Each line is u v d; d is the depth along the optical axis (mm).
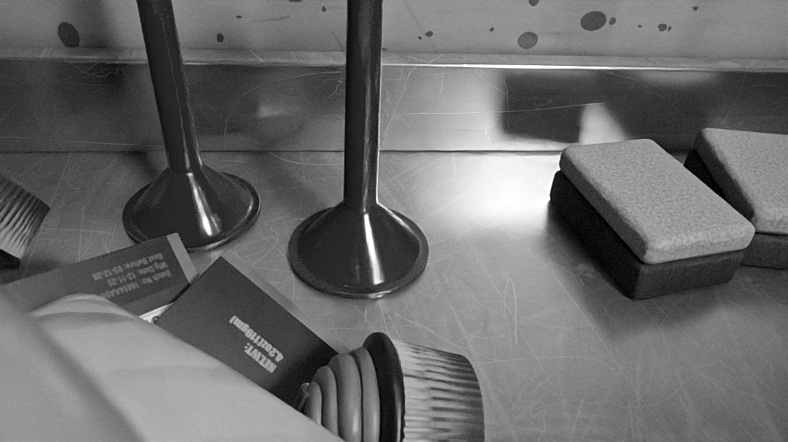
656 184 341
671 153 455
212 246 336
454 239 357
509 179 413
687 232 306
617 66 408
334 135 419
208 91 390
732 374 286
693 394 276
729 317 317
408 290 320
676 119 438
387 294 314
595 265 345
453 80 402
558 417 262
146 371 169
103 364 166
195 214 337
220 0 379
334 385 204
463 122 422
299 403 210
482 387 272
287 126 411
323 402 203
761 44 433
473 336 297
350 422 193
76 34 383
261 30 393
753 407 272
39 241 335
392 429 190
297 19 391
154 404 164
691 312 319
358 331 295
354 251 315
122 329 177
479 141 433
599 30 415
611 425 260
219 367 181
